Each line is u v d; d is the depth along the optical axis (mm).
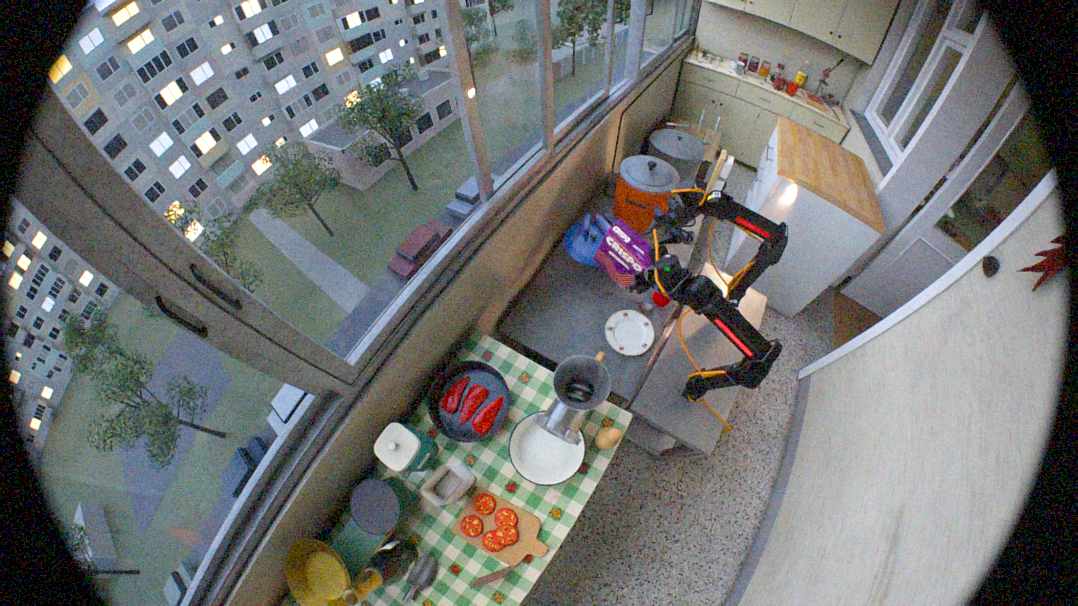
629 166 1181
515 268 1090
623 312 1125
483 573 599
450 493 593
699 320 1122
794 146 1250
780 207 1272
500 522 656
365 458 728
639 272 839
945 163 742
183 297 249
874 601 324
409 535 650
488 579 552
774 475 1246
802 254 1361
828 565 587
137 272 184
